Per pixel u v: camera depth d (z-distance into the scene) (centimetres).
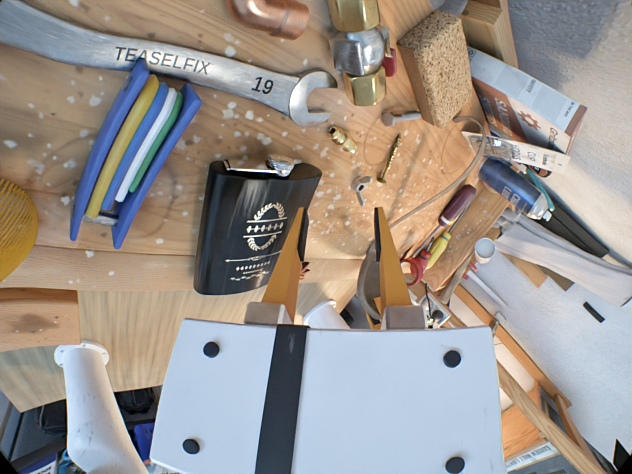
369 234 39.9
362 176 29.7
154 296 43.4
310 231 30.9
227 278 23.5
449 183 45.5
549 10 22.8
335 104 21.3
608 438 76.6
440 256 65.8
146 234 18.9
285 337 9.4
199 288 23.5
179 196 18.7
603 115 29.9
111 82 11.1
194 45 12.7
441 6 23.7
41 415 82.0
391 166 31.7
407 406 7.5
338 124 22.9
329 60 18.2
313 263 36.0
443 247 61.0
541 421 60.1
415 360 8.5
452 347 8.5
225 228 20.0
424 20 19.1
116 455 27.3
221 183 17.7
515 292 115.1
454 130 34.8
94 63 9.3
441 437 6.6
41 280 14.4
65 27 7.7
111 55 9.6
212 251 21.0
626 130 29.0
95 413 29.9
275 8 11.7
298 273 15.7
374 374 8.3
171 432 7.3
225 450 6.9
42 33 7.4
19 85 8.3
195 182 18.8
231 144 18.5
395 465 6.2
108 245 17.3
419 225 49.6
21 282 13.3
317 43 16.7
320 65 18.1
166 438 7.1
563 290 98.0
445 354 8.3
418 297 97.9
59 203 12.9
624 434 74.4
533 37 28.1
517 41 31.8
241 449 7.0
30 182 10.8
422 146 32.7
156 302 44.5
